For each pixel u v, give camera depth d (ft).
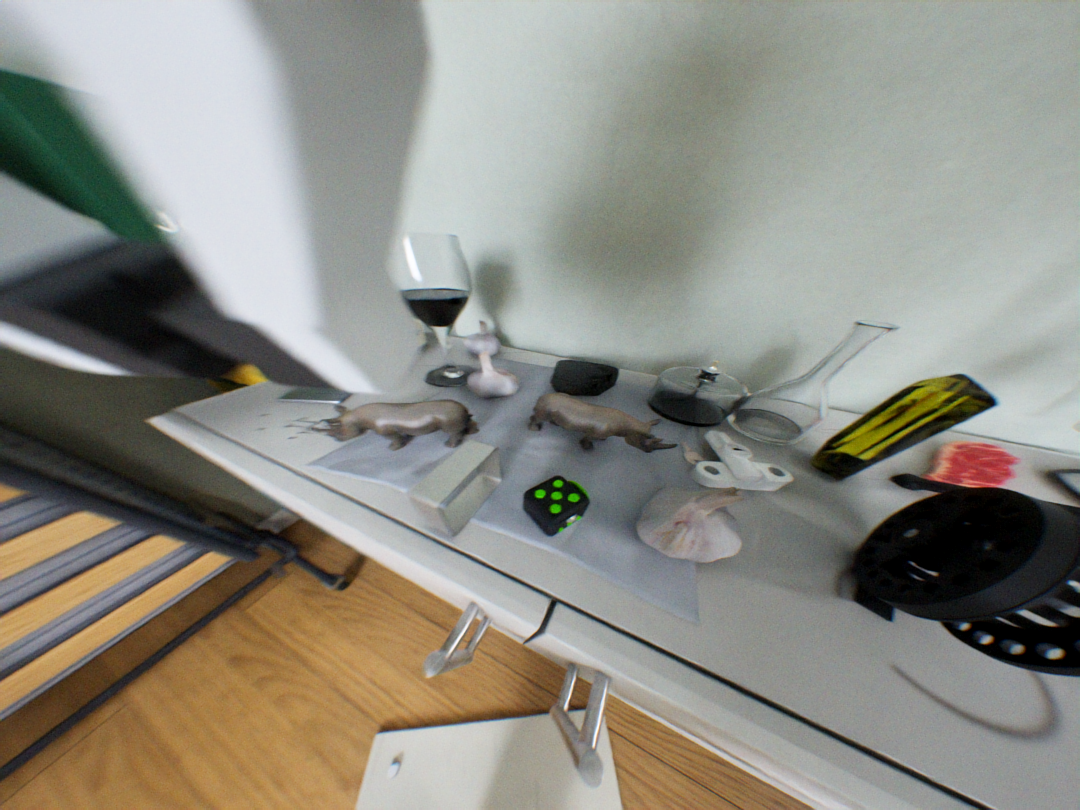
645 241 1.026
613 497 0.684
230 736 1.681
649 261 1.065
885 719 0.376
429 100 0.992
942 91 0.615
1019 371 0.870
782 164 0.774
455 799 1.506
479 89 0.919
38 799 1.473
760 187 0.820
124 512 1.080
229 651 2.015
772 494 0.715
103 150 0.841
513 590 0.499
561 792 1.539
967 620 0.350
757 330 1.081
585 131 0.887
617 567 0.535
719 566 0.548
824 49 0.636
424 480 0.495
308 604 2.288
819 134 0.717
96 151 0.832
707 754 1.697
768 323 1.050
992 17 0.545
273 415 0.923
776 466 0.734
